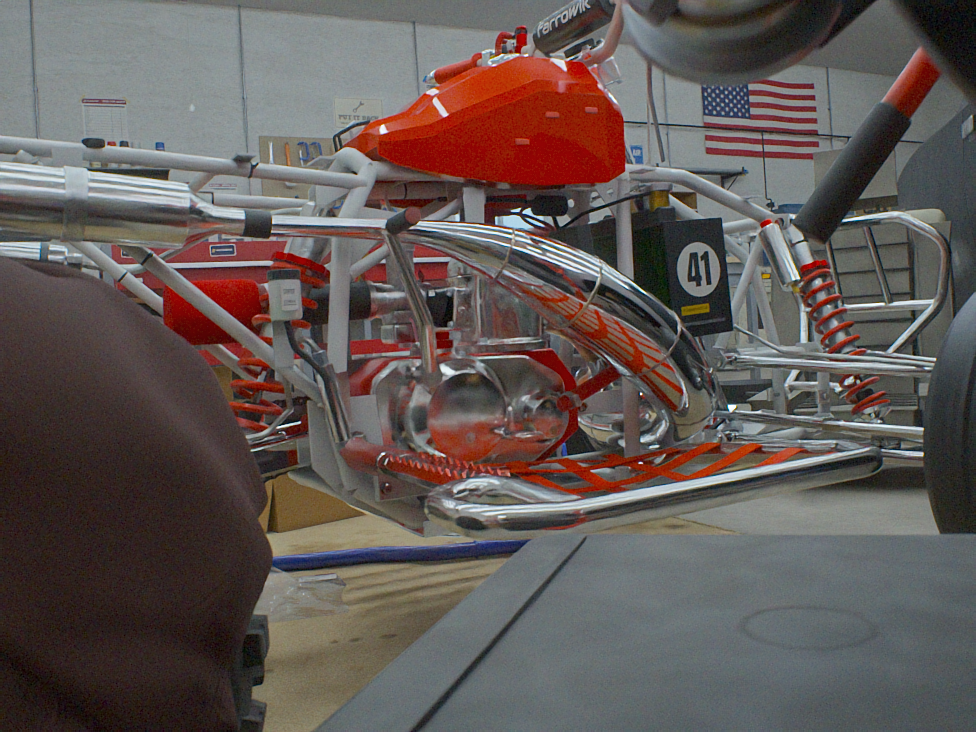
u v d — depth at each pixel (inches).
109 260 47.96
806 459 36.16
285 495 85.09
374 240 43.99
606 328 46.12
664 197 54.50
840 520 75.70
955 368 43.53
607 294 45.58
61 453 20.13
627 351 47.08
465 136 47.36
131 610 20.48
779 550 18.28
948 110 389.25
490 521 30.01
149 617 20.66
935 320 96.26
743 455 45.41
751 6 12.94
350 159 46.90
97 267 48.71
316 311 49.89
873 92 374.29
